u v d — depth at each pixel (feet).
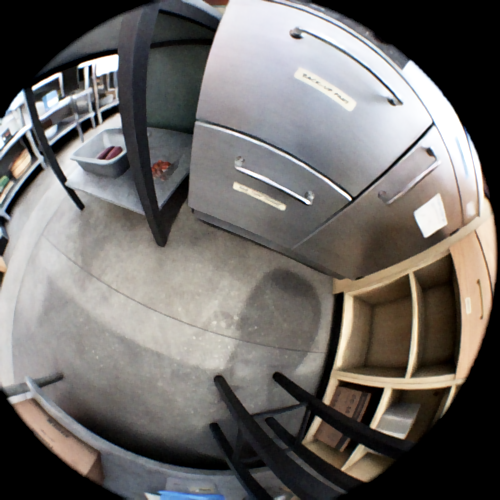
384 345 1.548
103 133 1.331
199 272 2.039
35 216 1.363
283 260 2.459
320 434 0.935
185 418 1.188
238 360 1.716
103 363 1.197
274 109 0.569
